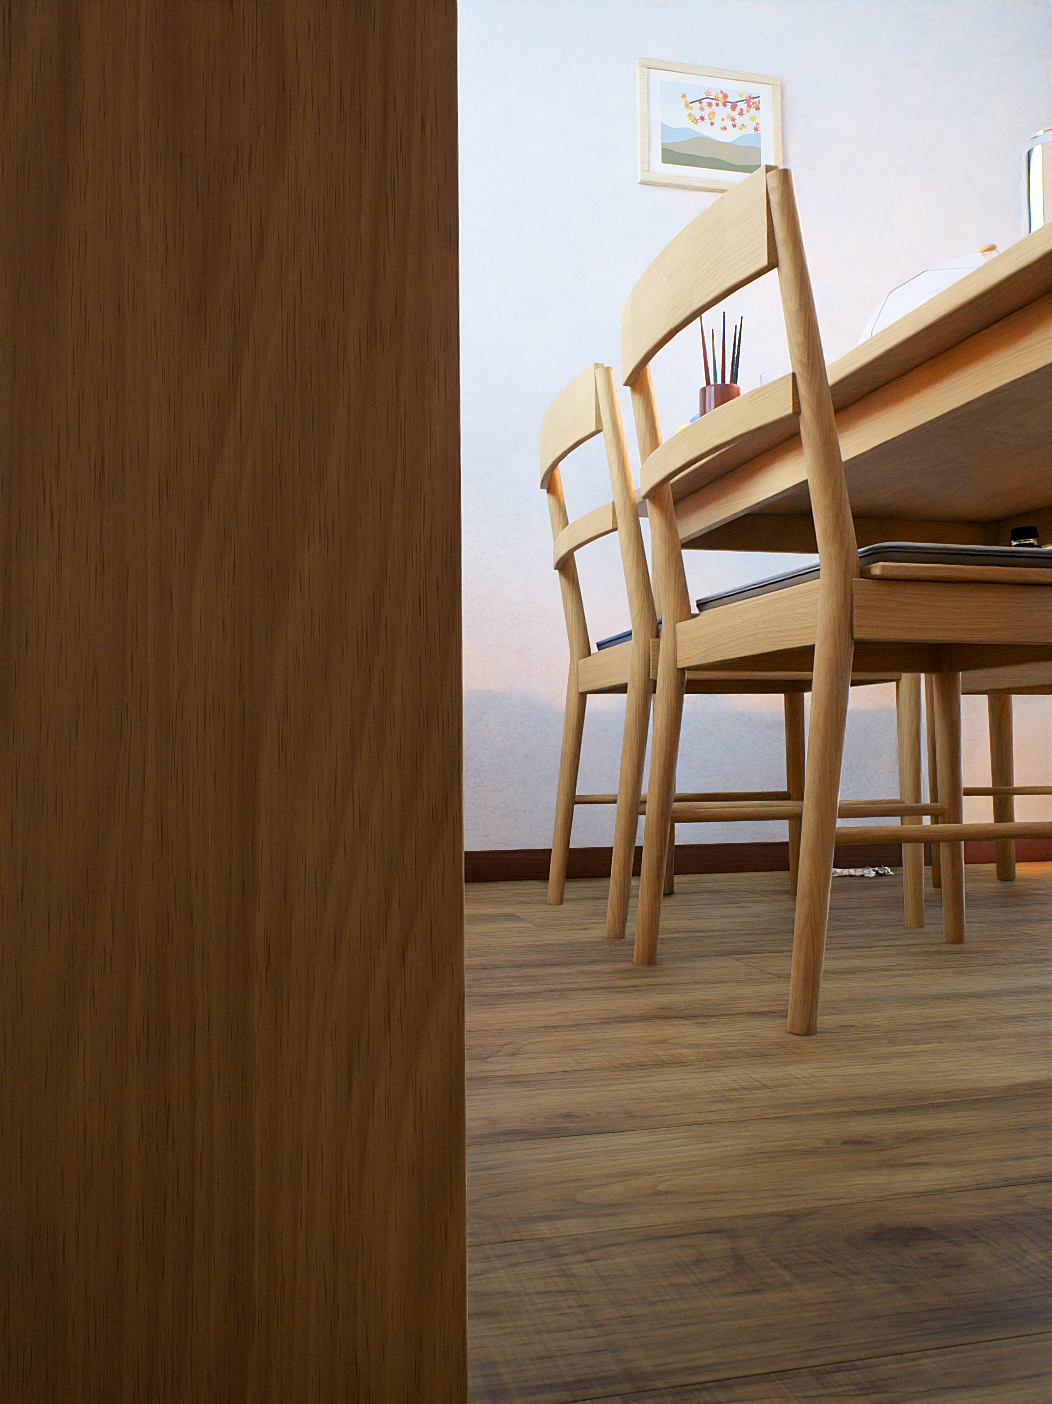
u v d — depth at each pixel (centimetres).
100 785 29.0
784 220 107.4
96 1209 28.5
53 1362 28.1
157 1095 28.9
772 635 119.0
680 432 127.3
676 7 251.4
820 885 104.7
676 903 195.2
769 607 119.7
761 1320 51.9
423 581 31.2
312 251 30.9
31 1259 28.1
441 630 31.2
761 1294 54.4
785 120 256.2
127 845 29.1
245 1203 29.3
